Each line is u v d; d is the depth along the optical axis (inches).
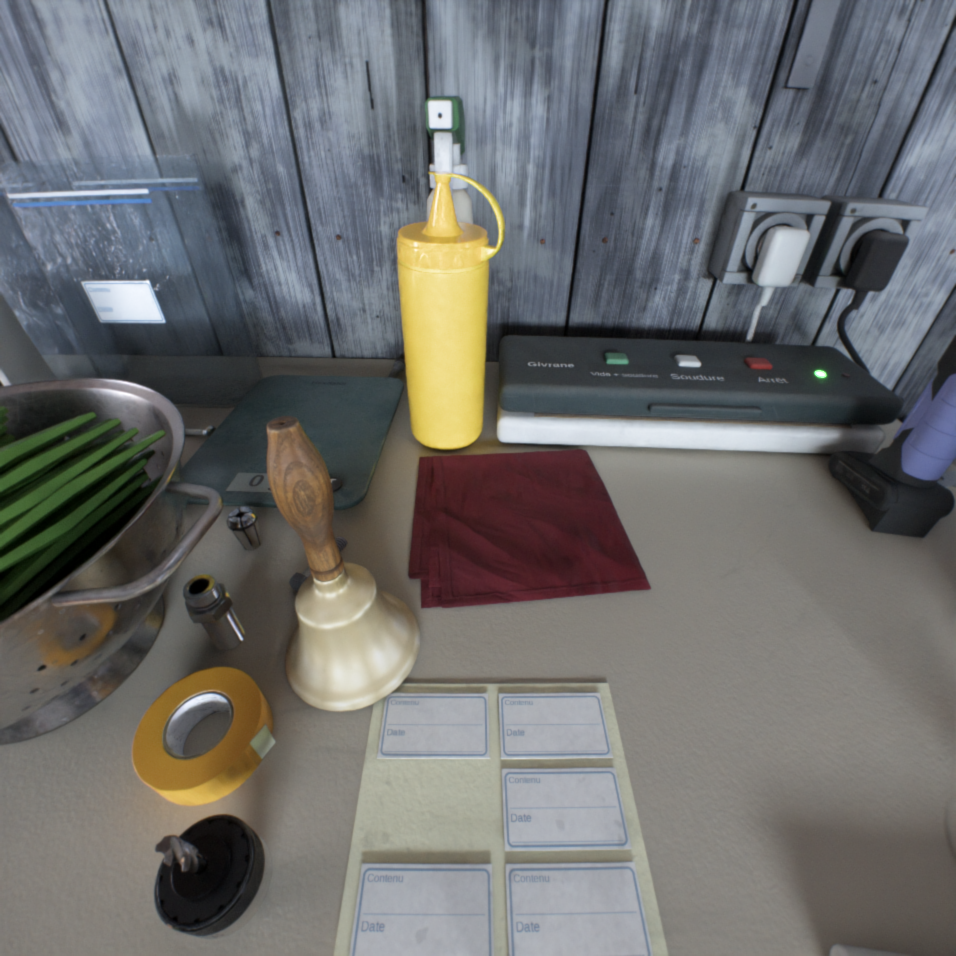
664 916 7.29
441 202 12.70
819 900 7.39
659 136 17.57
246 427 17.50
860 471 14.84
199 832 6.77
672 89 16.62
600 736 9.47
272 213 19.94
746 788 8.76
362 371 22.79
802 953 6.88
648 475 16.43
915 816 8.29
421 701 10.04
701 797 8.65
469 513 14.61
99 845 7.93
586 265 20.76
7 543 6.62
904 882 7.52
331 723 9.74
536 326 22.62
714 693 10.26
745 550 13.64
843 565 13.17
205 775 8.17
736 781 8.86
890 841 8.00
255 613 11.87
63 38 16.27
